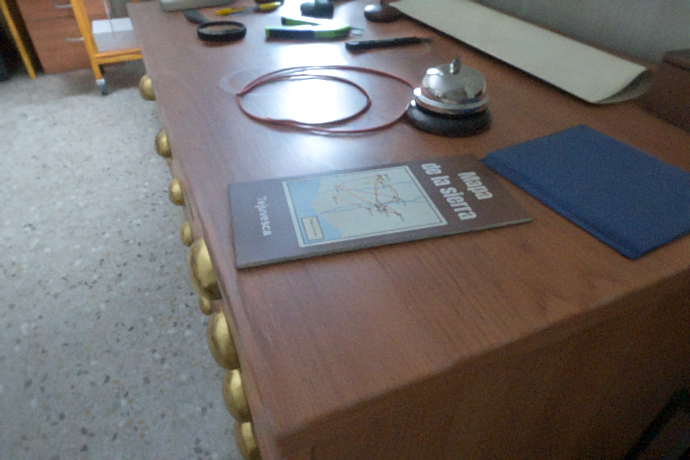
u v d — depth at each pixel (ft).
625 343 1.372
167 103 1.906
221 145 1.626
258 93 1.993
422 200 1.340
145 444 3.536
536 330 0.995
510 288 1.086
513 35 2.384
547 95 1.991
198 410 3.757
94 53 8.481
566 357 1.240
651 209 1.307
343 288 1.084
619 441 2.104
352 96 1.972
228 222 1.280
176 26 2.795
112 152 7.074
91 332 4.373
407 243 1.213
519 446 1.521
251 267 1.138
